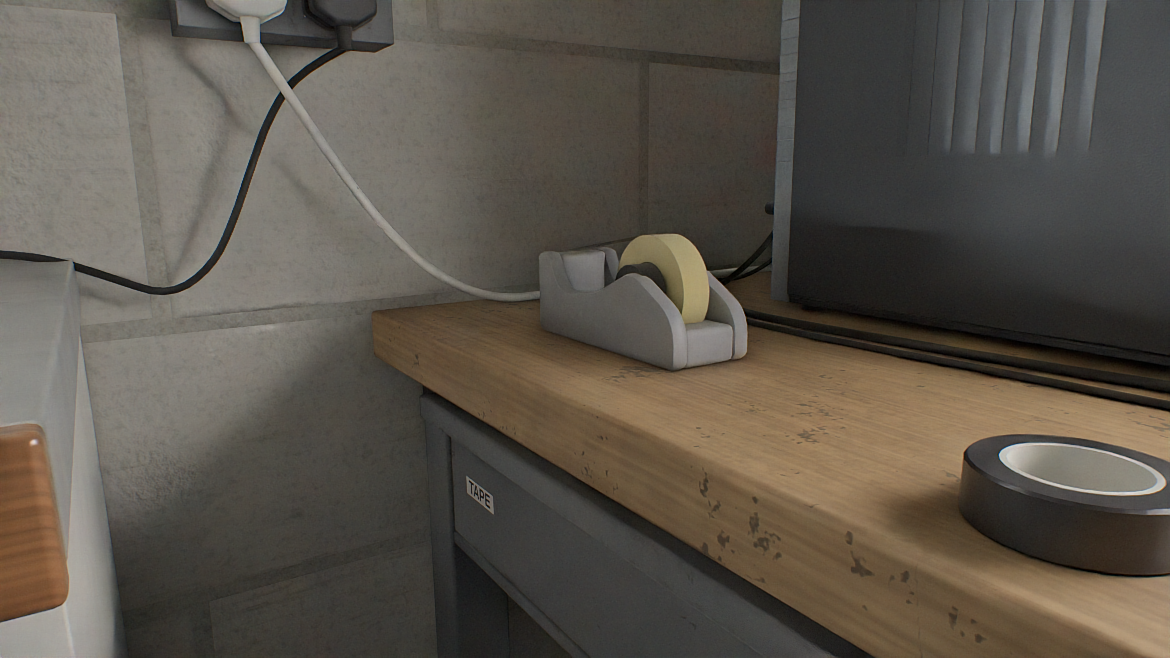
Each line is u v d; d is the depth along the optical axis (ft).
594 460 1.159
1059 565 0.681
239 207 1.772
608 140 2.456
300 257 1.995
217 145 1.847
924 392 1.225
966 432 1.033
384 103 2.048
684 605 1.185
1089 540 0.661
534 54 2.265
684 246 1.444
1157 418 1.084
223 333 1.928
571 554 1.475
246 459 2.008
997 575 0.665
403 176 2.109
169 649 1.984
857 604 0.763
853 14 1.720
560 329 1.674
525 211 2.335
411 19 2.051
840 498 0.826
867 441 1.002
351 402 2.139
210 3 1.630
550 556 1.552
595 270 1.755
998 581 0.655
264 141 1.776
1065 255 1.404
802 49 1.851
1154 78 1.256
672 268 1.422
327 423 2.111
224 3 1.602
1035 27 1.399
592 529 1.240
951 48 1.537
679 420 1.097
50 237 1.698
